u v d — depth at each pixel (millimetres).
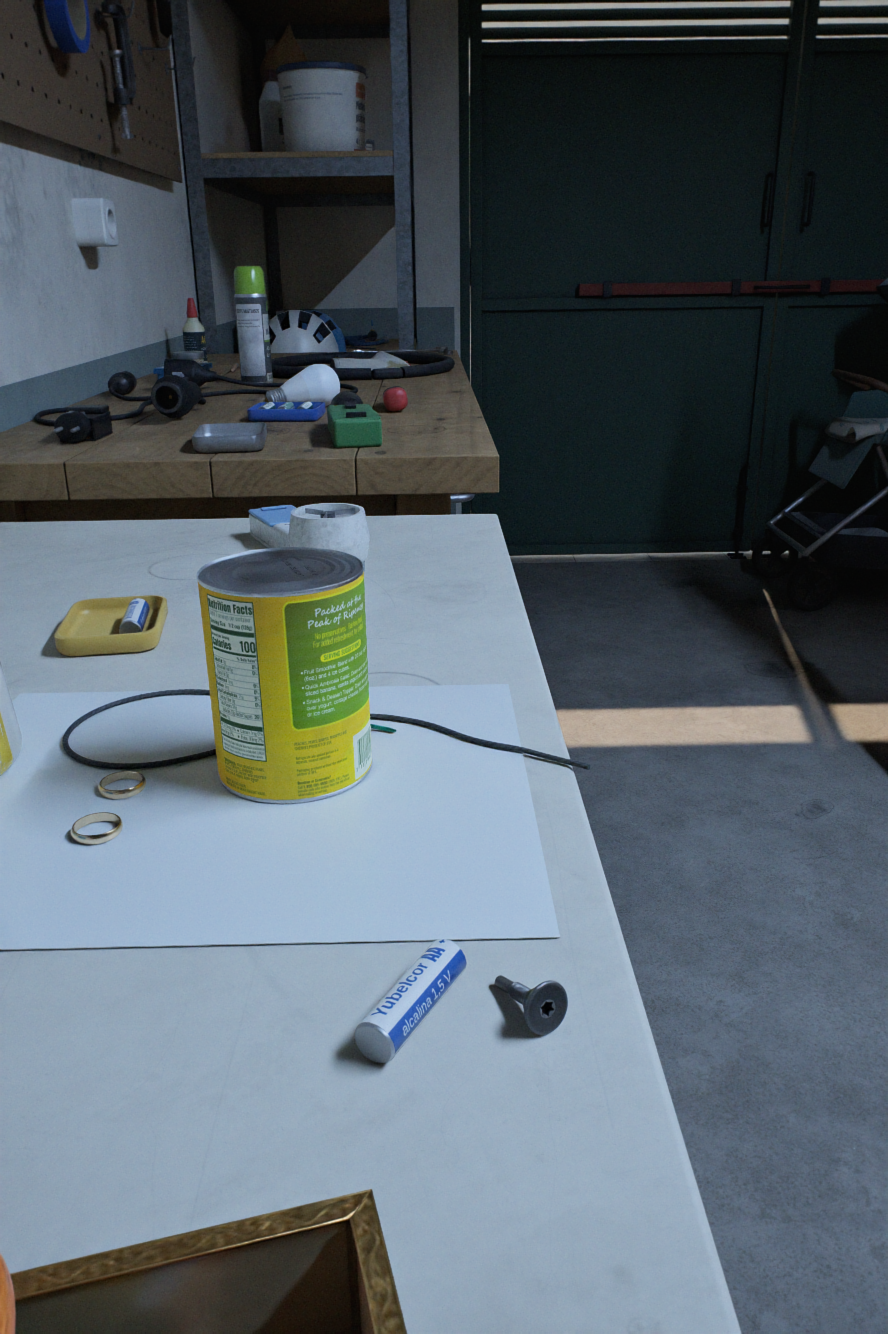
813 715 2584
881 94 3437
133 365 1817
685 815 2125
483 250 3595
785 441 3863
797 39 3353
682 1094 1412
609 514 3955
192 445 1120
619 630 3202
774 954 1695
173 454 1067
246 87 3061
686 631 3185
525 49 3349
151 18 1888
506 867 415
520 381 3763
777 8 3342
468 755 510
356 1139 288
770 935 1743
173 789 481
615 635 3160
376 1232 193
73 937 375
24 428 1259
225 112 2724
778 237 3575
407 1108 298
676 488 3922
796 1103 1394
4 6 1218
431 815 455
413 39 3197
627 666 2915
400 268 2310
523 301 3639
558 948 367
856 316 3700
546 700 576
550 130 3459
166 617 723
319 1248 198
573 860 421
